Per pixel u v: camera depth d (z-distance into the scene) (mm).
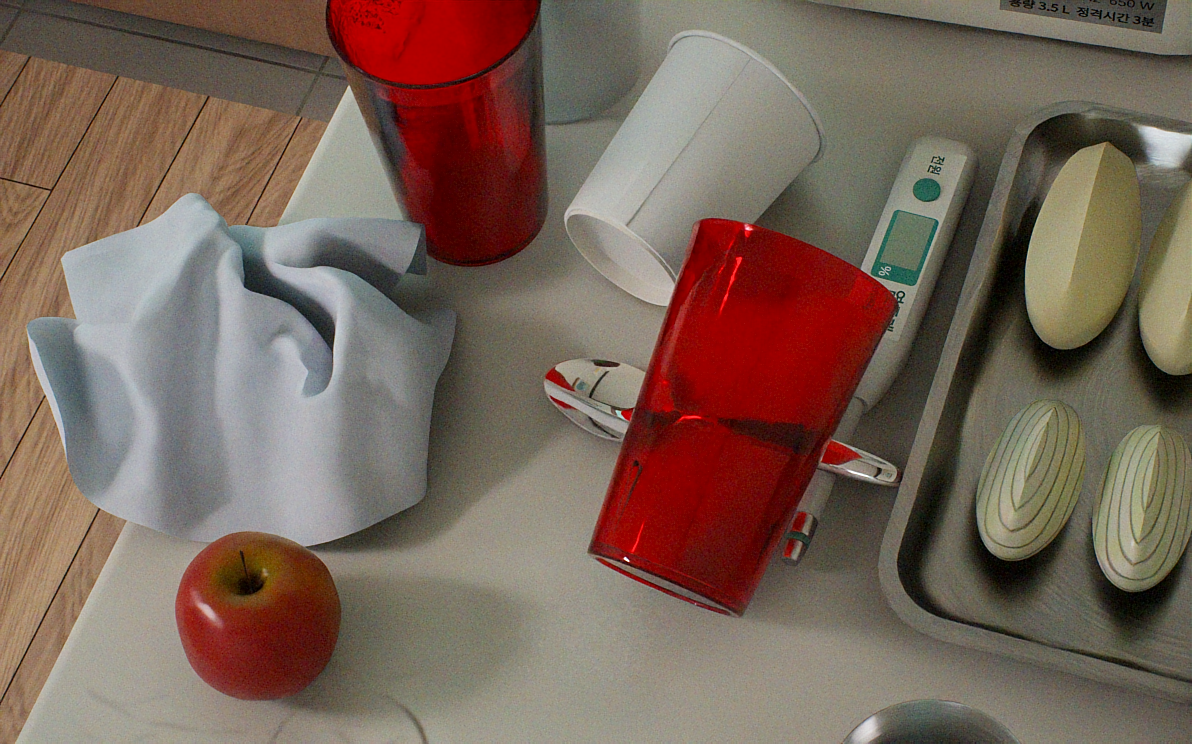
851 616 868
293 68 2000
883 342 913
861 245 962
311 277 908
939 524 883
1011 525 853
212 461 917
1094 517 867
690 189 909
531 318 955
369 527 906
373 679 869
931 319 939
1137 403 907
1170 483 857
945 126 993
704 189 911
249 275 963
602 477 910
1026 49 1013
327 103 1975
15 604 1727
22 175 1959
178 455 912
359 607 887
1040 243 926
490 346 949
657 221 905
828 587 875
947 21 1004
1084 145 971
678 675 860
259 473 915
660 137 916
